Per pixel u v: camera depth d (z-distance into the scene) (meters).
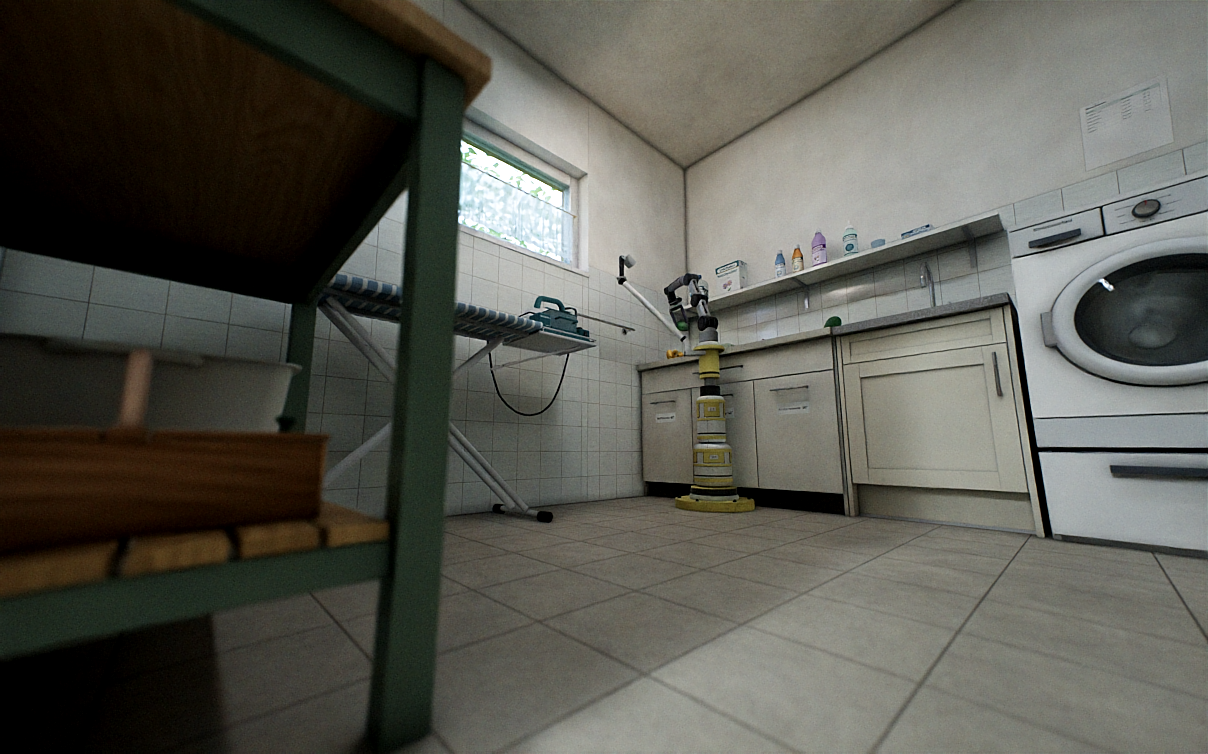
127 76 0.600
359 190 0.812
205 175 0.792
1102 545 1.502
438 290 0.522
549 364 2.564
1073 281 1.569
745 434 2.459
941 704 0.532
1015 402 1.706
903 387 1.958
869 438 2.034
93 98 0.639
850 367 2.115
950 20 2.500
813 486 2.166
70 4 0.516
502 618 0.784
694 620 0.772
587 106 3.031
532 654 0.644
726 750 0.442
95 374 0.607
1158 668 0.656
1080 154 2.078
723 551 1.309
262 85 0.600
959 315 1.837
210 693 0.567
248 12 0.441
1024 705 0.540
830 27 2.580
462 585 0.980
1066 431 1.568
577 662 0.619
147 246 1.025
